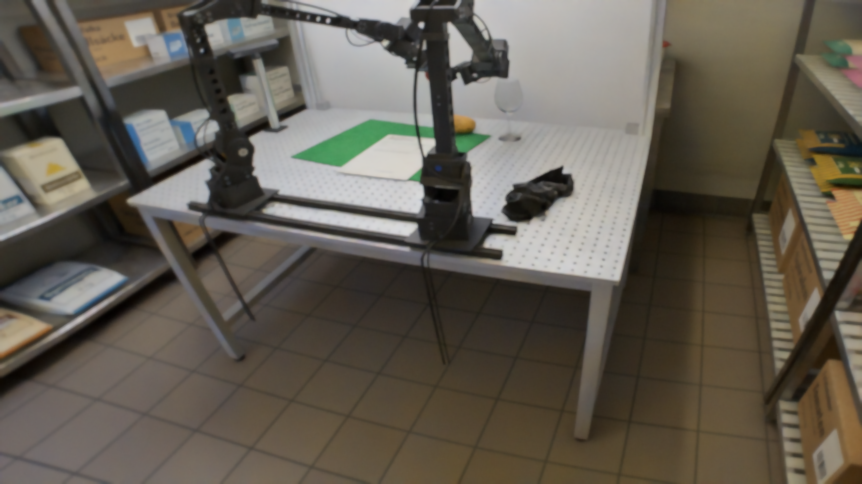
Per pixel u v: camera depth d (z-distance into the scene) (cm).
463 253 101.0
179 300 188.9
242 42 211.3
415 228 110.4
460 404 148.5
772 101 213.9
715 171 240.1
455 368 162.6
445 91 90.8
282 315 184.0
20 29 159.8
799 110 213.0
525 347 172.2
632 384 156.0
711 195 248.1
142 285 179.4
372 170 136.3
